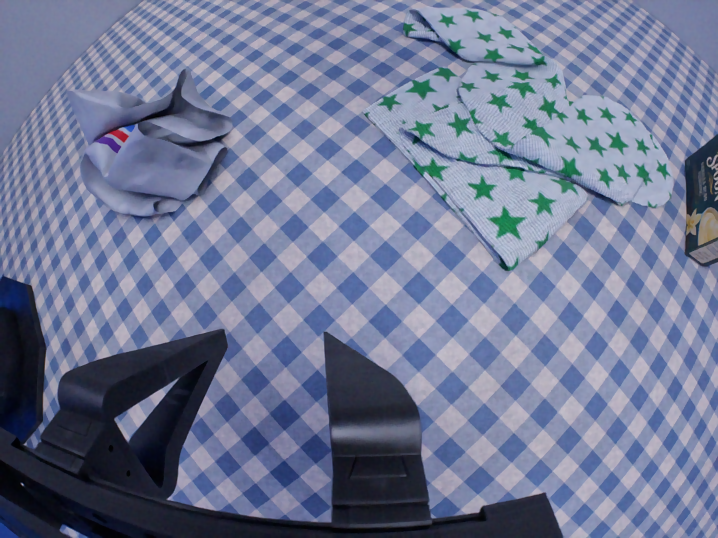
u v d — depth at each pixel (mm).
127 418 221
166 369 96
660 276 197
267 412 212
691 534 127
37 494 55
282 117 268
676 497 146
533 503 51
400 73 266
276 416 211
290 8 312
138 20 371
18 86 316
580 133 225
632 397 180
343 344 121
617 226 212
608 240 210
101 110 199
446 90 253
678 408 169
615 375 187
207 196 258
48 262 272
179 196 248
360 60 275
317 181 248
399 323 217
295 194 248
